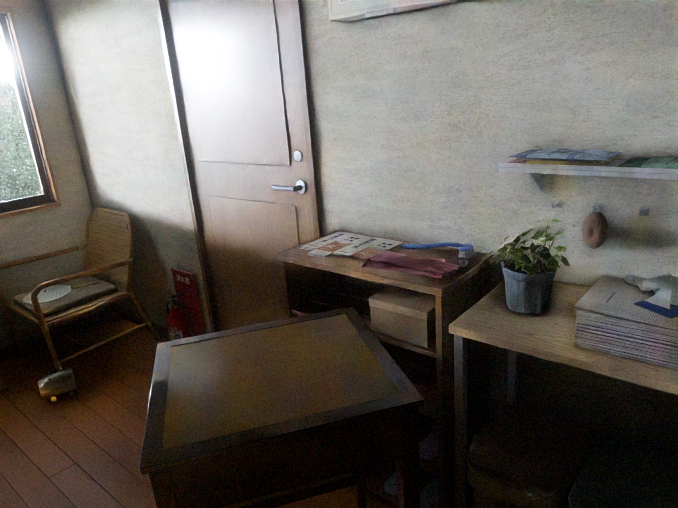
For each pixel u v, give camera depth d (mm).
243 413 1015
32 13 2805
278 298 2252
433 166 1558
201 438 950
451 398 1437
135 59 2427
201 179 2380
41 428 2267
